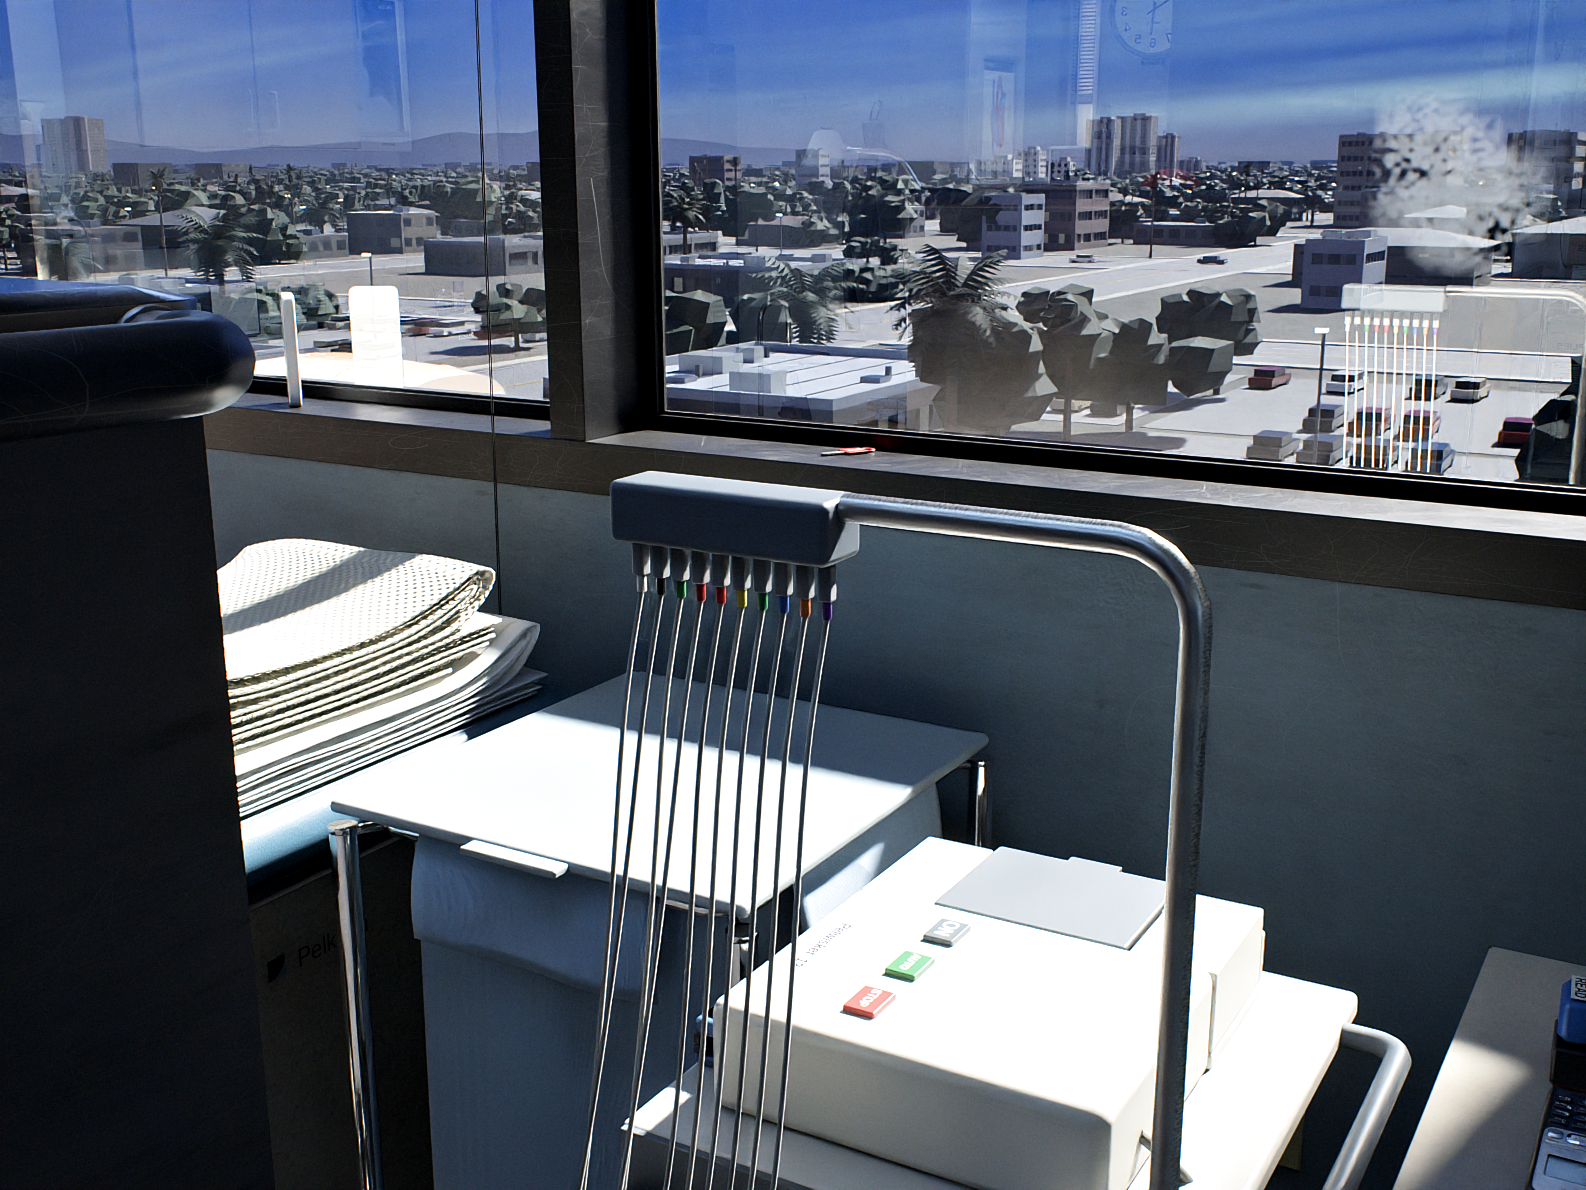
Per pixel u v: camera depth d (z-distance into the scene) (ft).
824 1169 3.208
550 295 6.114
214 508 7.321
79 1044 1.847
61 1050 1.829
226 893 1.983
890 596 5.674
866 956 3.538
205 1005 1.981
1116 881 3.928
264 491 7.135
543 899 4.453
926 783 4.920
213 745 1.938
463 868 4.593
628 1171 3.362
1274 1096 3.455
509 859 4.373
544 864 4.339
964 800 5.702
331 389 7.329
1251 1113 3.393
